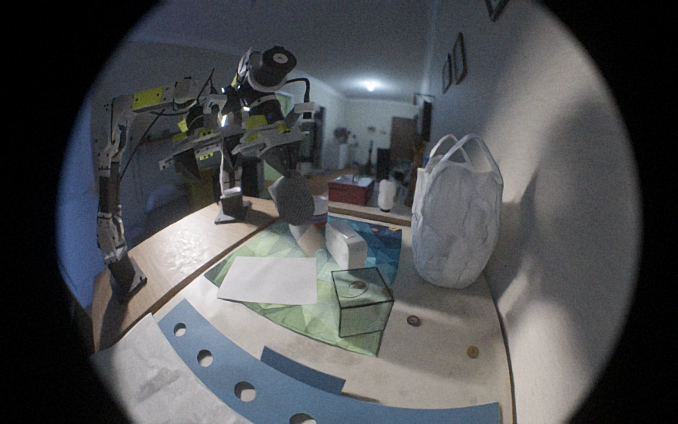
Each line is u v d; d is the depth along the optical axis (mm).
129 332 102
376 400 160
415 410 135
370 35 1616
